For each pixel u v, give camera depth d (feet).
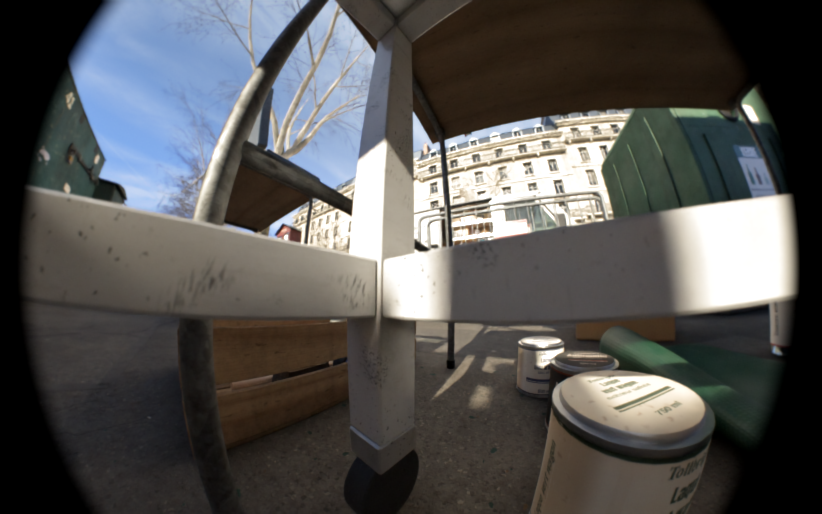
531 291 0.205
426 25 0.540
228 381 0.494
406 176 0.480
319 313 0.277
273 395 0.645
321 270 0.287
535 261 0.206
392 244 0.415
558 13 0.598
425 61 1.190
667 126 1.509
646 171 2.477
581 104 1.241
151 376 0.582
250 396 0.556
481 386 1.206
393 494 0.347
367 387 0.367
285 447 0.542
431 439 0.696
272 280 0.225
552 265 0.191
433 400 1.065
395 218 0.430
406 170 0.482
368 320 0.385
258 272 0.210
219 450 0.200
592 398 0.259
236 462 0.384
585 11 0.502
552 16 0.635
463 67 1.213
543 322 0.193
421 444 0.665
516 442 0.594
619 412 0.188
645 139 2.221
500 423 0.751
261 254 0.215
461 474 0.482
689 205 1.465
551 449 0.269
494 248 0.243
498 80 1.277
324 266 0.292
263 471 0.395
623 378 0.280
